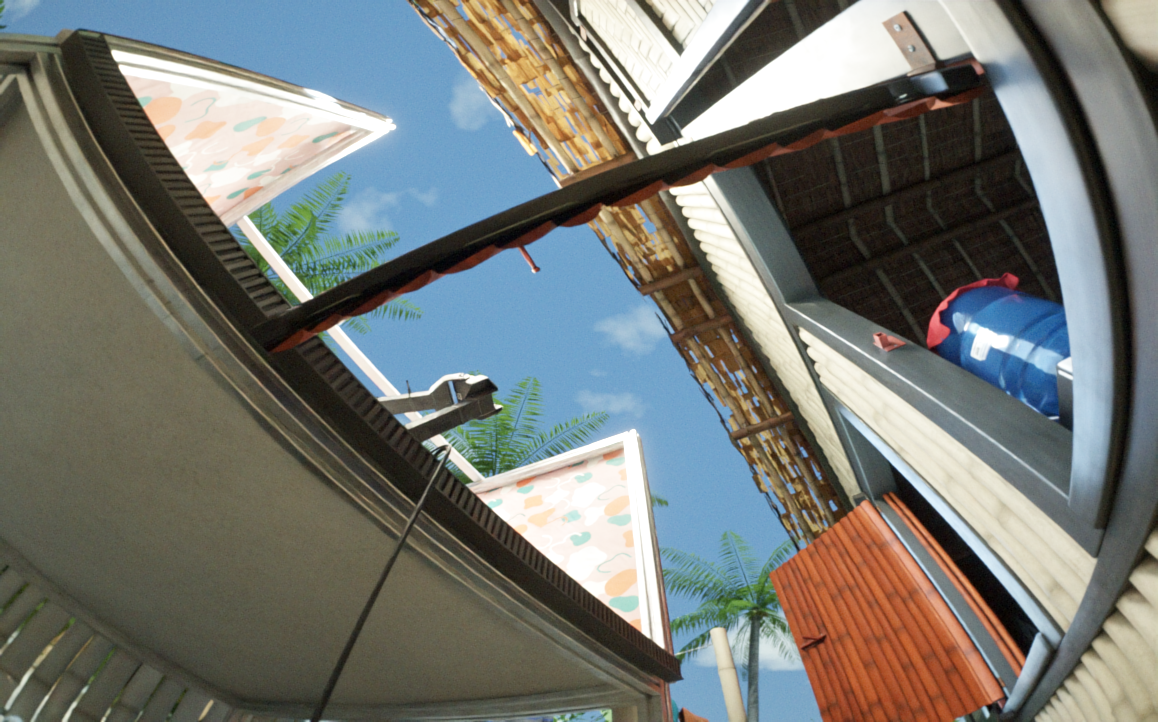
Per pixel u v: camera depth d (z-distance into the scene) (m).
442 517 0.501
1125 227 0.215
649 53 0.802
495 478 1.749
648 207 2.308
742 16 0.415
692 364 2.883
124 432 0.493
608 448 1.653
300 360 0.418
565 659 0.676
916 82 0.273
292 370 0.424
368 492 0.457
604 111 1.899
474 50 1.591
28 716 0.456
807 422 2.526
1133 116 0.155
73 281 0.402
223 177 1.040
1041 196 0.266
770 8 1.561
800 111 0.296
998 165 2.243
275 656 0.749
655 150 1.734
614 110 1.733
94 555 0.641
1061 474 0.453
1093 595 0.391
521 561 0.531
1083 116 0.192
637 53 0.868
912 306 2.593
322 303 0.371
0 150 0.324
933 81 0.256
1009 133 2.162
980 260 2.489
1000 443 0.554
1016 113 0.235
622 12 0.736
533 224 0.341
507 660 0.684
